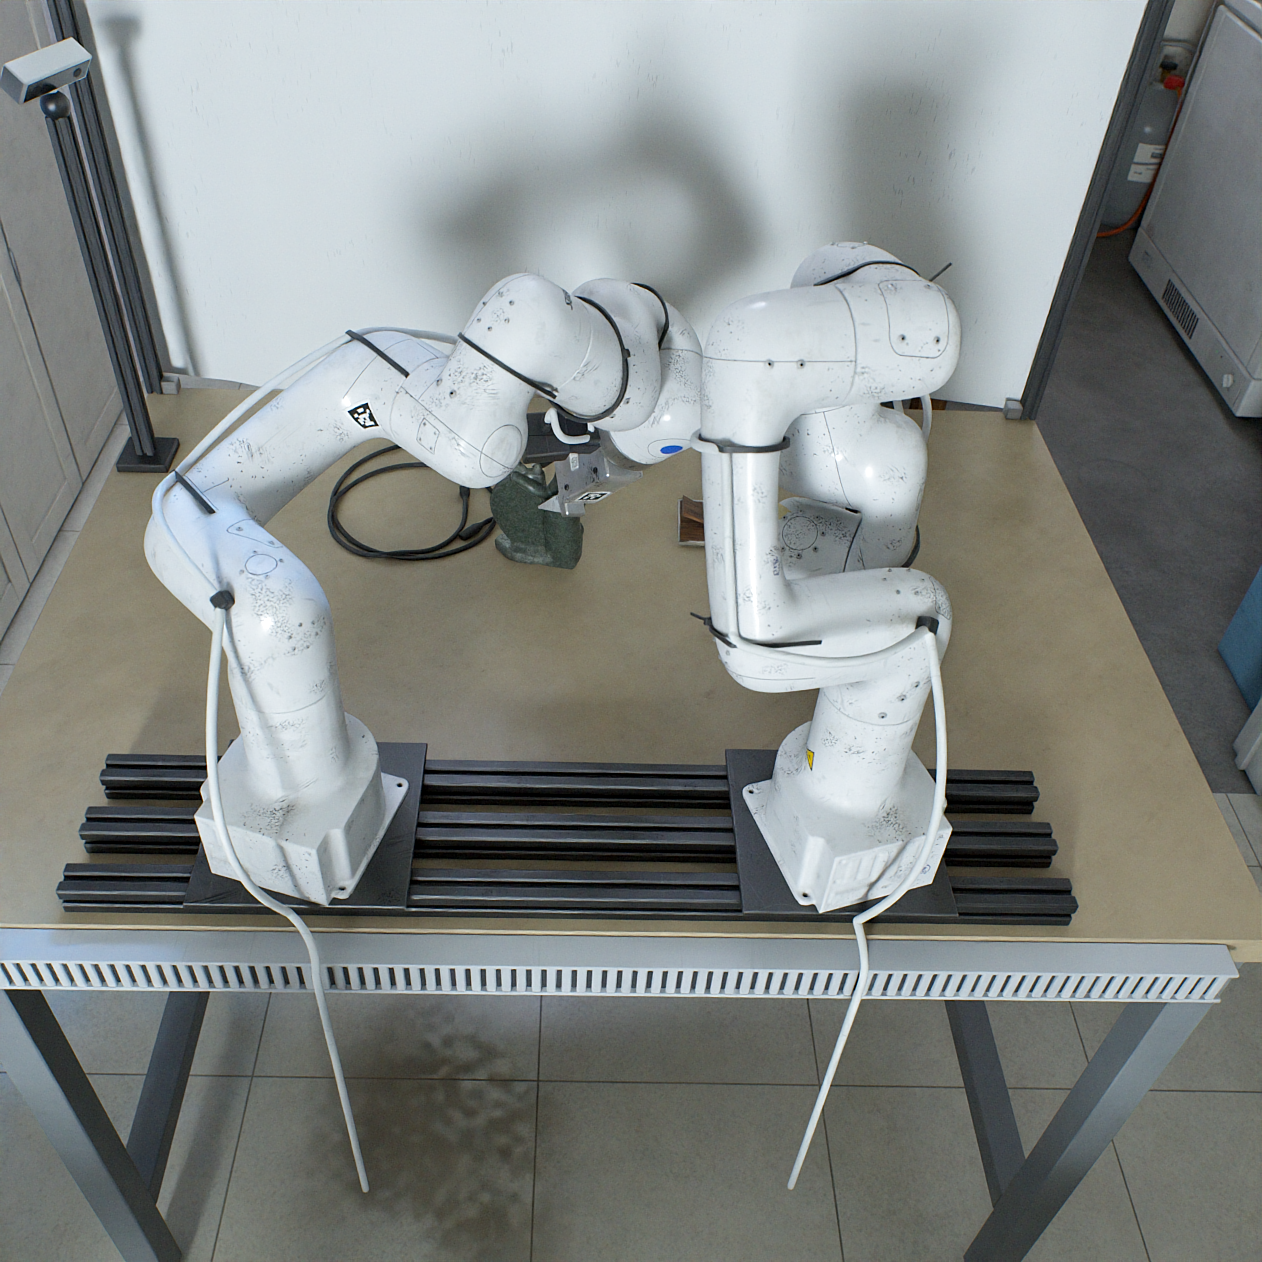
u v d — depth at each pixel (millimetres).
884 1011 1948
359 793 963
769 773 1095
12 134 2452
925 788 992
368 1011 1910
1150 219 3749
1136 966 1010
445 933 1006
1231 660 2555
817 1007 1948
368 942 996
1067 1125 1332
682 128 1381
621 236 1456
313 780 948
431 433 892
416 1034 1885
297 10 1286
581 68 1328
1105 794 1142
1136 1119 1834
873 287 792
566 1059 1866
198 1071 1827
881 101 1358
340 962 982
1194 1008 1125
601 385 950
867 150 1394
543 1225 1686
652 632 1278
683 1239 1680
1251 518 2962
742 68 1332
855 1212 1717
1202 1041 1934
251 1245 1651
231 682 889
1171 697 2498
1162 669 2558
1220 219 3331
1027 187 1428
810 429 920
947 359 797
